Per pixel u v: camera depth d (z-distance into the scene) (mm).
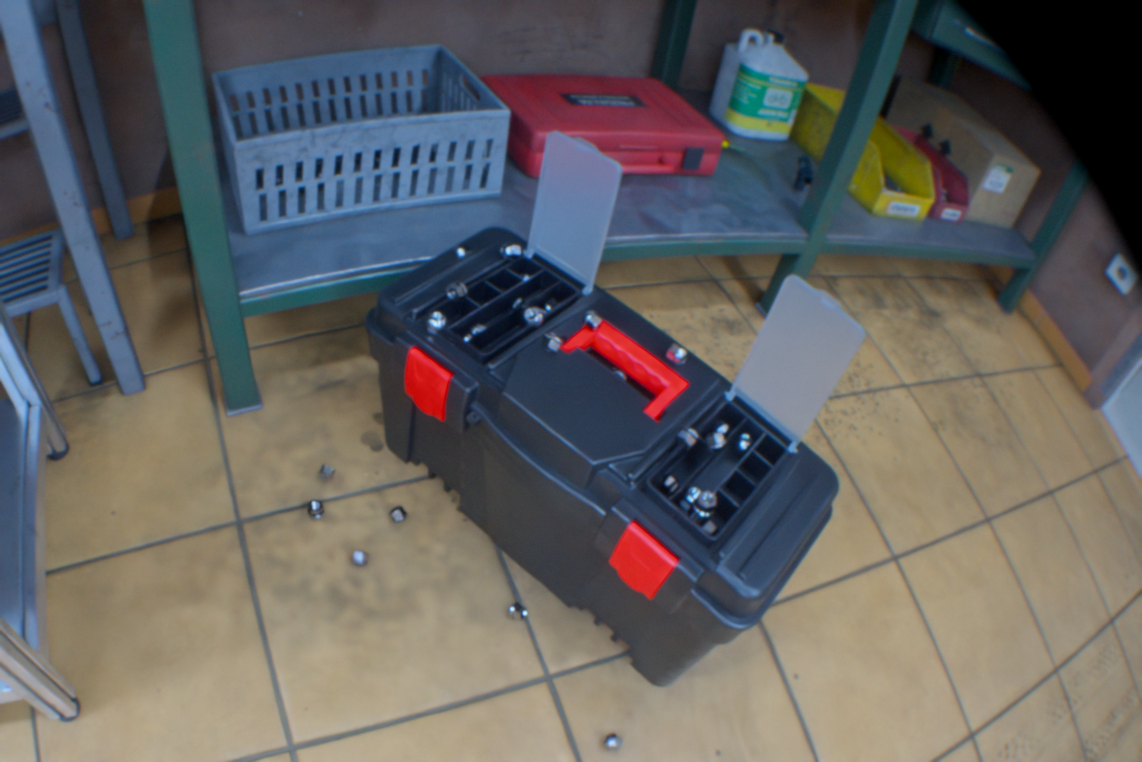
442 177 1004
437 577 1026
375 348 921
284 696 949
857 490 1108
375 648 979
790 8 1138
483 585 1021
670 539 725
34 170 1203
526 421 779
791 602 1008
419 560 1038
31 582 865
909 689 938
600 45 1251
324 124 1148
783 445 757
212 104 1214
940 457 1152
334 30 1128
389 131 907
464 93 1030
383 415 1060
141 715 934
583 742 920
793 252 1110
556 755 913
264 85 1041
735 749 909
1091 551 1061
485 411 832
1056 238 1127
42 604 874
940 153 1158
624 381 791
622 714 936
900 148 1129
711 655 972
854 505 1092
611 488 752
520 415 780
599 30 1213
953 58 1143
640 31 1219
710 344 1249
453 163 983
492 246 901
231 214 1042
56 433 1064
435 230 1016
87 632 987
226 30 1068
